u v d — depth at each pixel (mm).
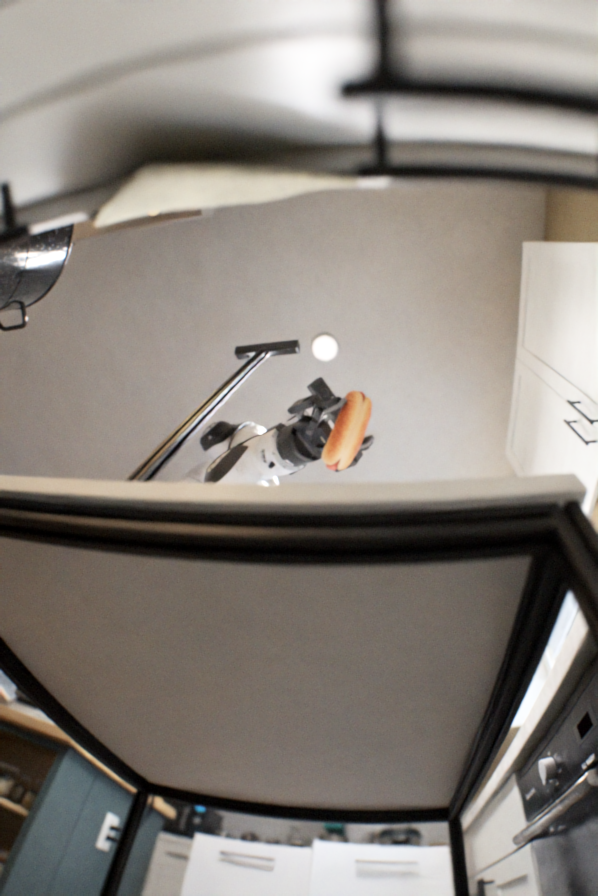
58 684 511
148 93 121
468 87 74
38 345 2185
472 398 2316
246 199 264
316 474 2541
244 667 425
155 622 396
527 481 327
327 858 832
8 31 56
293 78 130
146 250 1967
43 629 432
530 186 183
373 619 376
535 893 442
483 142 233
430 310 2112
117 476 2593
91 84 101
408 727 490
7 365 2240
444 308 2106
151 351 2211
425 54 114
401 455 2476
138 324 2142
